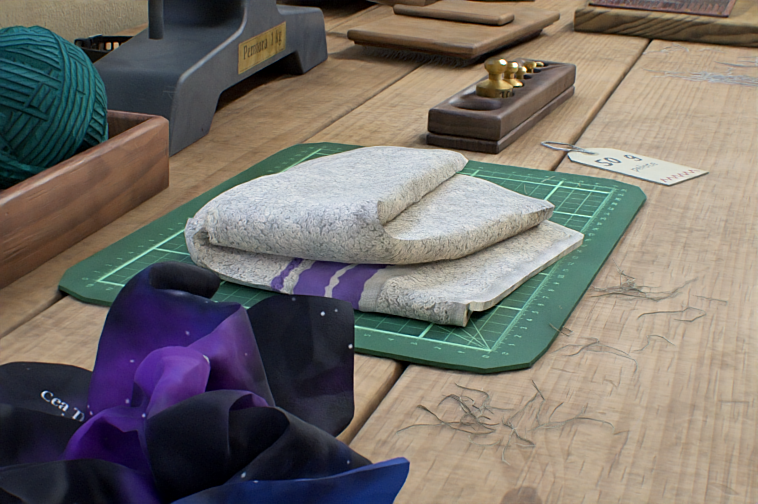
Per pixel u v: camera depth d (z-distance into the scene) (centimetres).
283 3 139.2
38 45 68.0
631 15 127.9
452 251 61.7
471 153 85.7
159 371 39.9
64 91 67.7
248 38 92.5
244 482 35.5
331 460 38.7
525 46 121.6
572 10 142.4
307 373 46.8
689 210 76.0
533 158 85.1
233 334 41.9
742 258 68.5
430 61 112.2
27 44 67.9
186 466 38.0
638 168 83.4
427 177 67.3
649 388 53.1
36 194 62.0
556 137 90.5
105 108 70.8
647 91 105.6
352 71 108.4
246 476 36.8
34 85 67.1
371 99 99.1
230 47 89.3
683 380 54.0
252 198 61.3
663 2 129.2
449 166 70.4
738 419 50.8
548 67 100.4
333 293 58.8
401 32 113.0
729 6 132.2
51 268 63.2
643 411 51.1
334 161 71.1
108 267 62.7
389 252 58.3
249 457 37.8
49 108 67.3
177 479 38.2
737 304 62.3
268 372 46.4
